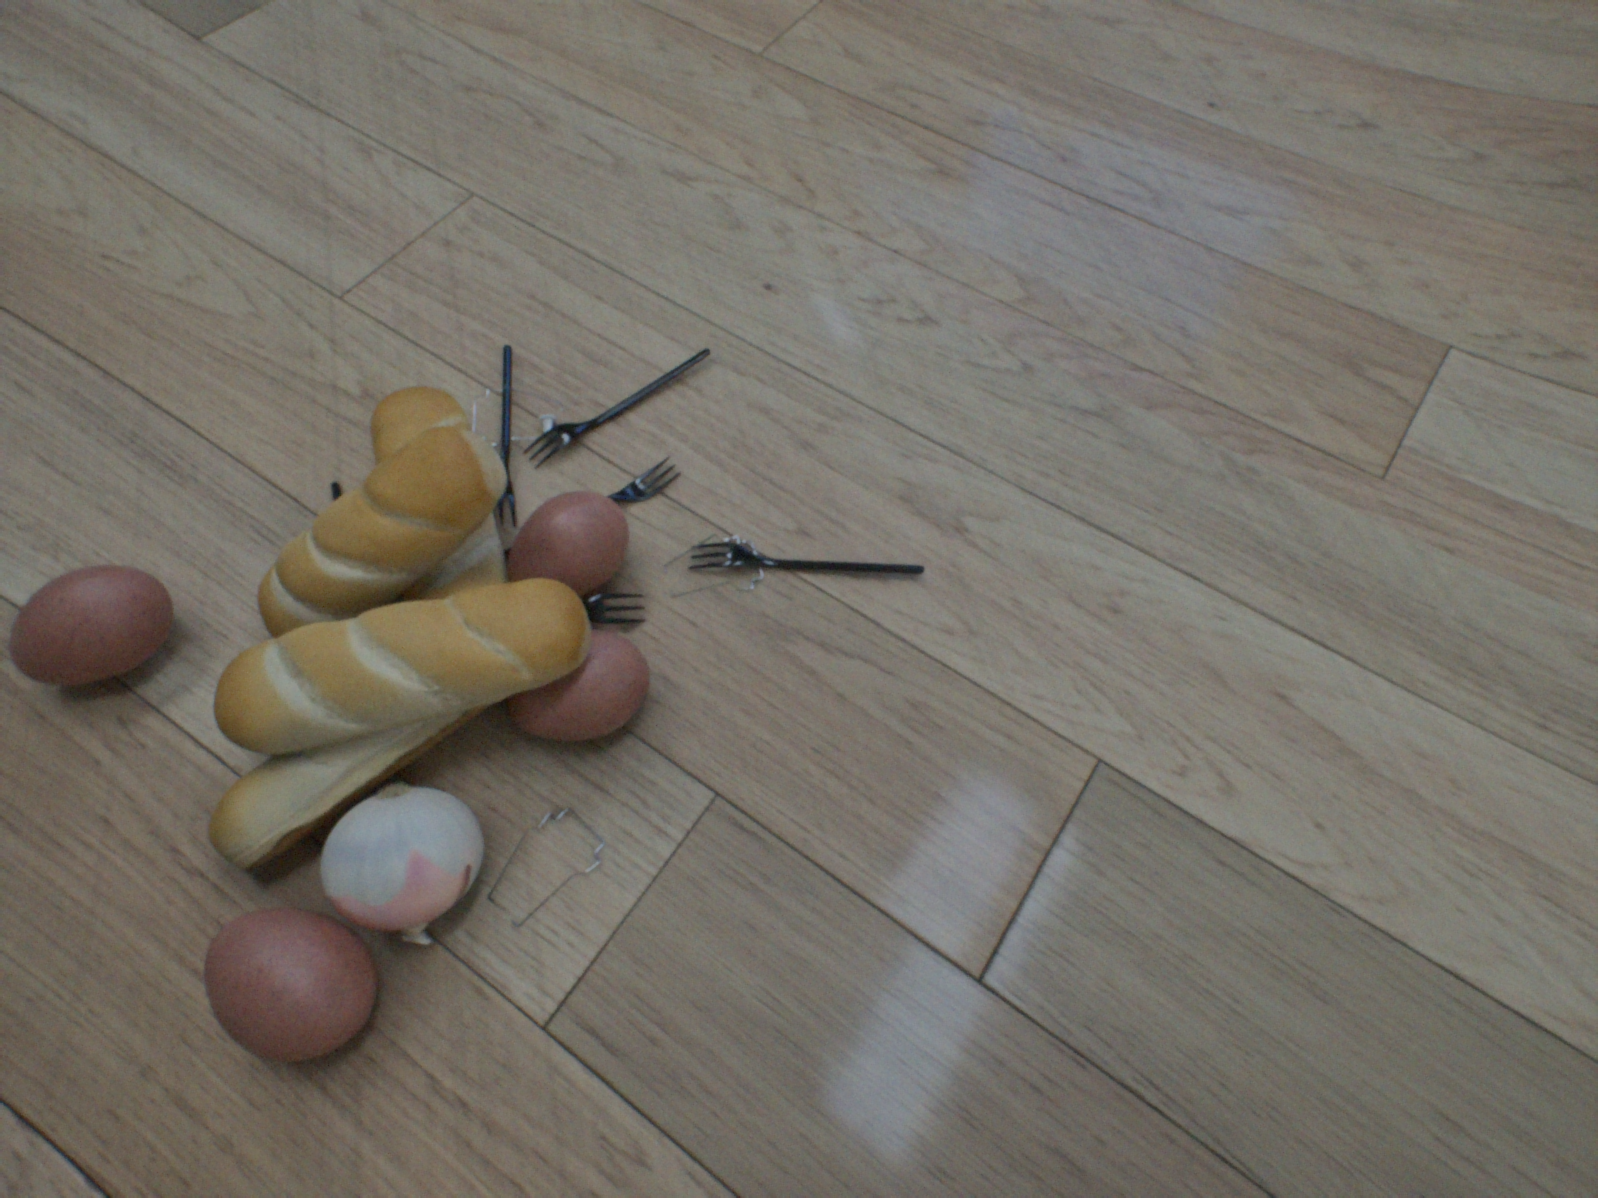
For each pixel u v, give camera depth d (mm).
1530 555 607
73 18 855
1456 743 546
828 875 507
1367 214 760
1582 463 642
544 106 824
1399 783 534
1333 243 745
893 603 588
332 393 668
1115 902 502
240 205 759
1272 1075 464
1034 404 666
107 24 855
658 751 541
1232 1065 466
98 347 685
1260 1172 446
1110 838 518
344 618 533
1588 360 684
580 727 508
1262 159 793
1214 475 636
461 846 462
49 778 534
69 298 707
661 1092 458
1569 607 589
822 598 589
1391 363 685
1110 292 719
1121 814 525
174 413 658
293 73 840
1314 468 639
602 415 654
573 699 500
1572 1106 465
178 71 834
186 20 866
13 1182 450
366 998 448
